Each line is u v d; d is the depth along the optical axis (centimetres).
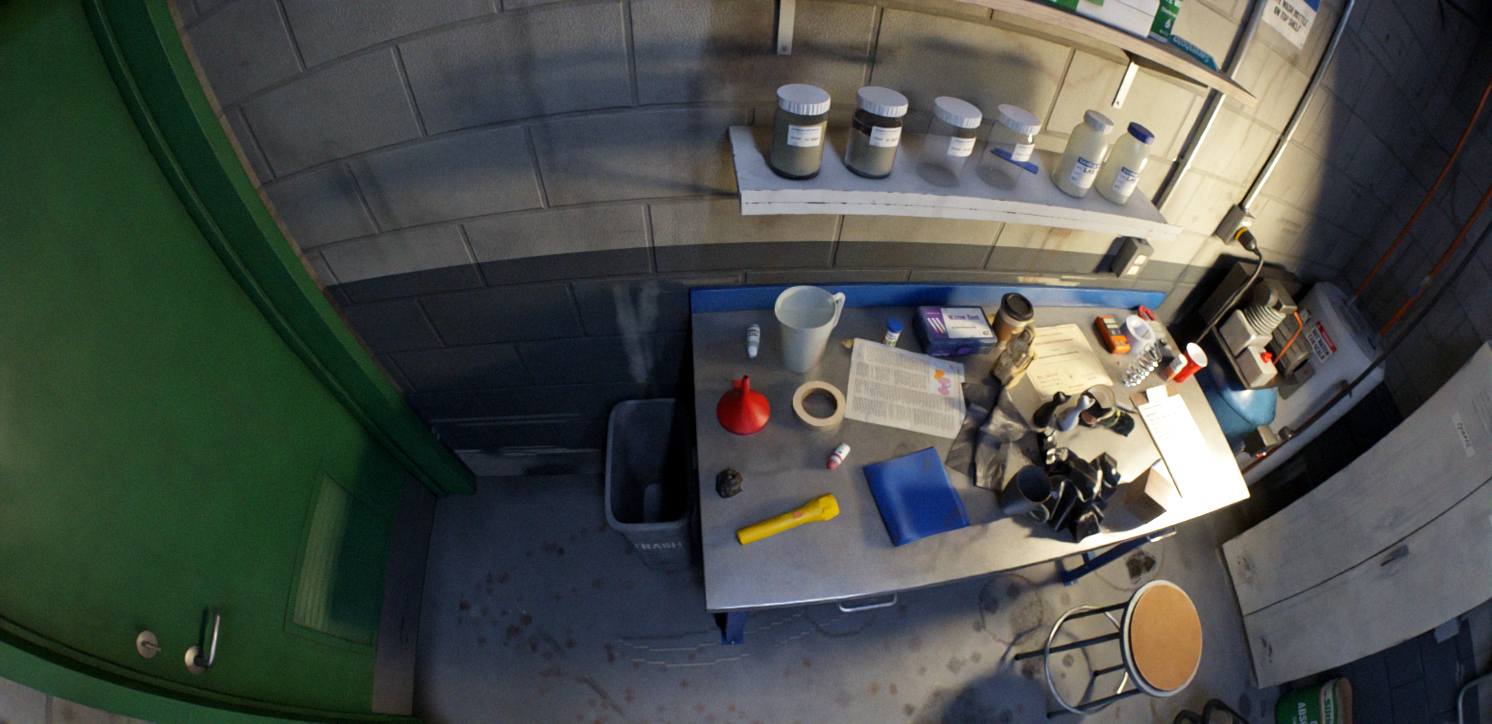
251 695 70.2
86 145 33.7
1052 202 75.7
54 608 26.4
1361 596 79.0
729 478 95.3
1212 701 114.8
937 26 68.1
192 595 61.7
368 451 140.7
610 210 97.7
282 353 101.4
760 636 161.6
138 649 43.1
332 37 56.5
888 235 107.9
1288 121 68.0
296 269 89.4
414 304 112.1
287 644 88.0
